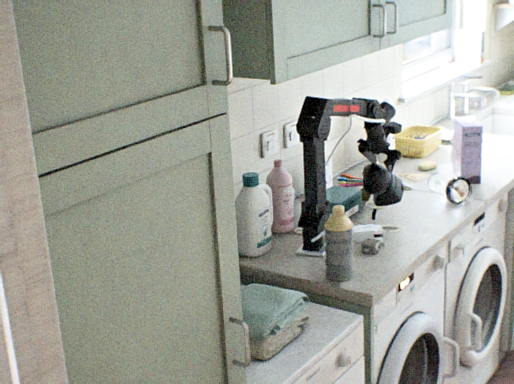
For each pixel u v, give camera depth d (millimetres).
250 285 2030
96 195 1213
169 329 1419
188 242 1428
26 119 863
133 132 1260
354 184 2958
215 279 1512
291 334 1938
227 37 1358
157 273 1370
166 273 1390
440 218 2581
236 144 2520
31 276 892
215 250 1499
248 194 2306
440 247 2427
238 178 2555
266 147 2641
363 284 2136
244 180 2310
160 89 1309
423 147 3300
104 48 1194
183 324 1450
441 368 2620
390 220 2588
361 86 3157
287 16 2109
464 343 2802
